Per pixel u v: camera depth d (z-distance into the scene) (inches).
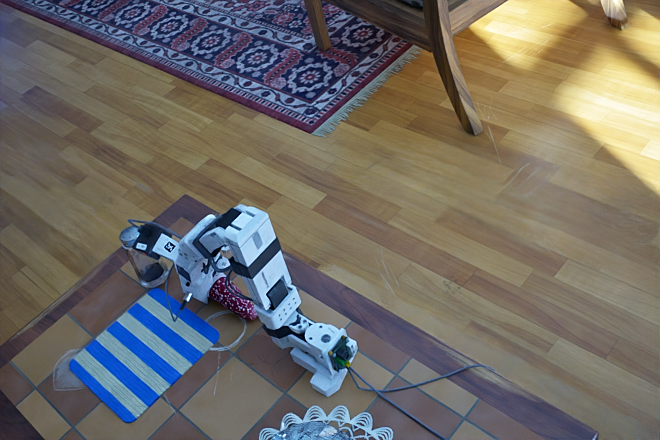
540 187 71.12
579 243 65.22
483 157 75.89
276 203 77.59
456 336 60.98
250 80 95.48
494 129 78.67
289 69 95.38
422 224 70.93
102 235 79.87
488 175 73.83
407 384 36.12
